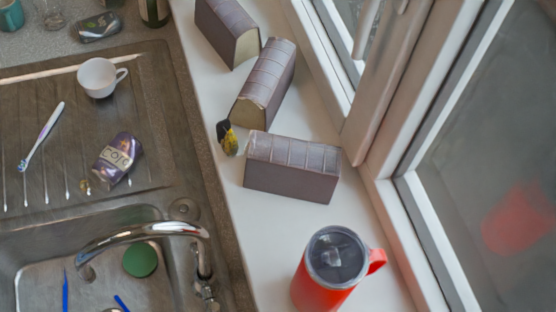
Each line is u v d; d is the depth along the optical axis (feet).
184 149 4.124
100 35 4.720
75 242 4.053
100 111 4.359
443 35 2.093
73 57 4.661
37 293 3.991
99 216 3.855
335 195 3.131
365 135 2.839
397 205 2.913
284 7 3.799
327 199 3.037
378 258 2.409
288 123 3.433
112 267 4.123
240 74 3.668
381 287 2.797
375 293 2.778
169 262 3.887
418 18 2.154
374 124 2.754
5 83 4.526
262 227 3.020
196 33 3.889
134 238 2.543
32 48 4.741
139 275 4.028
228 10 3.548
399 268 2.856
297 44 3.821
